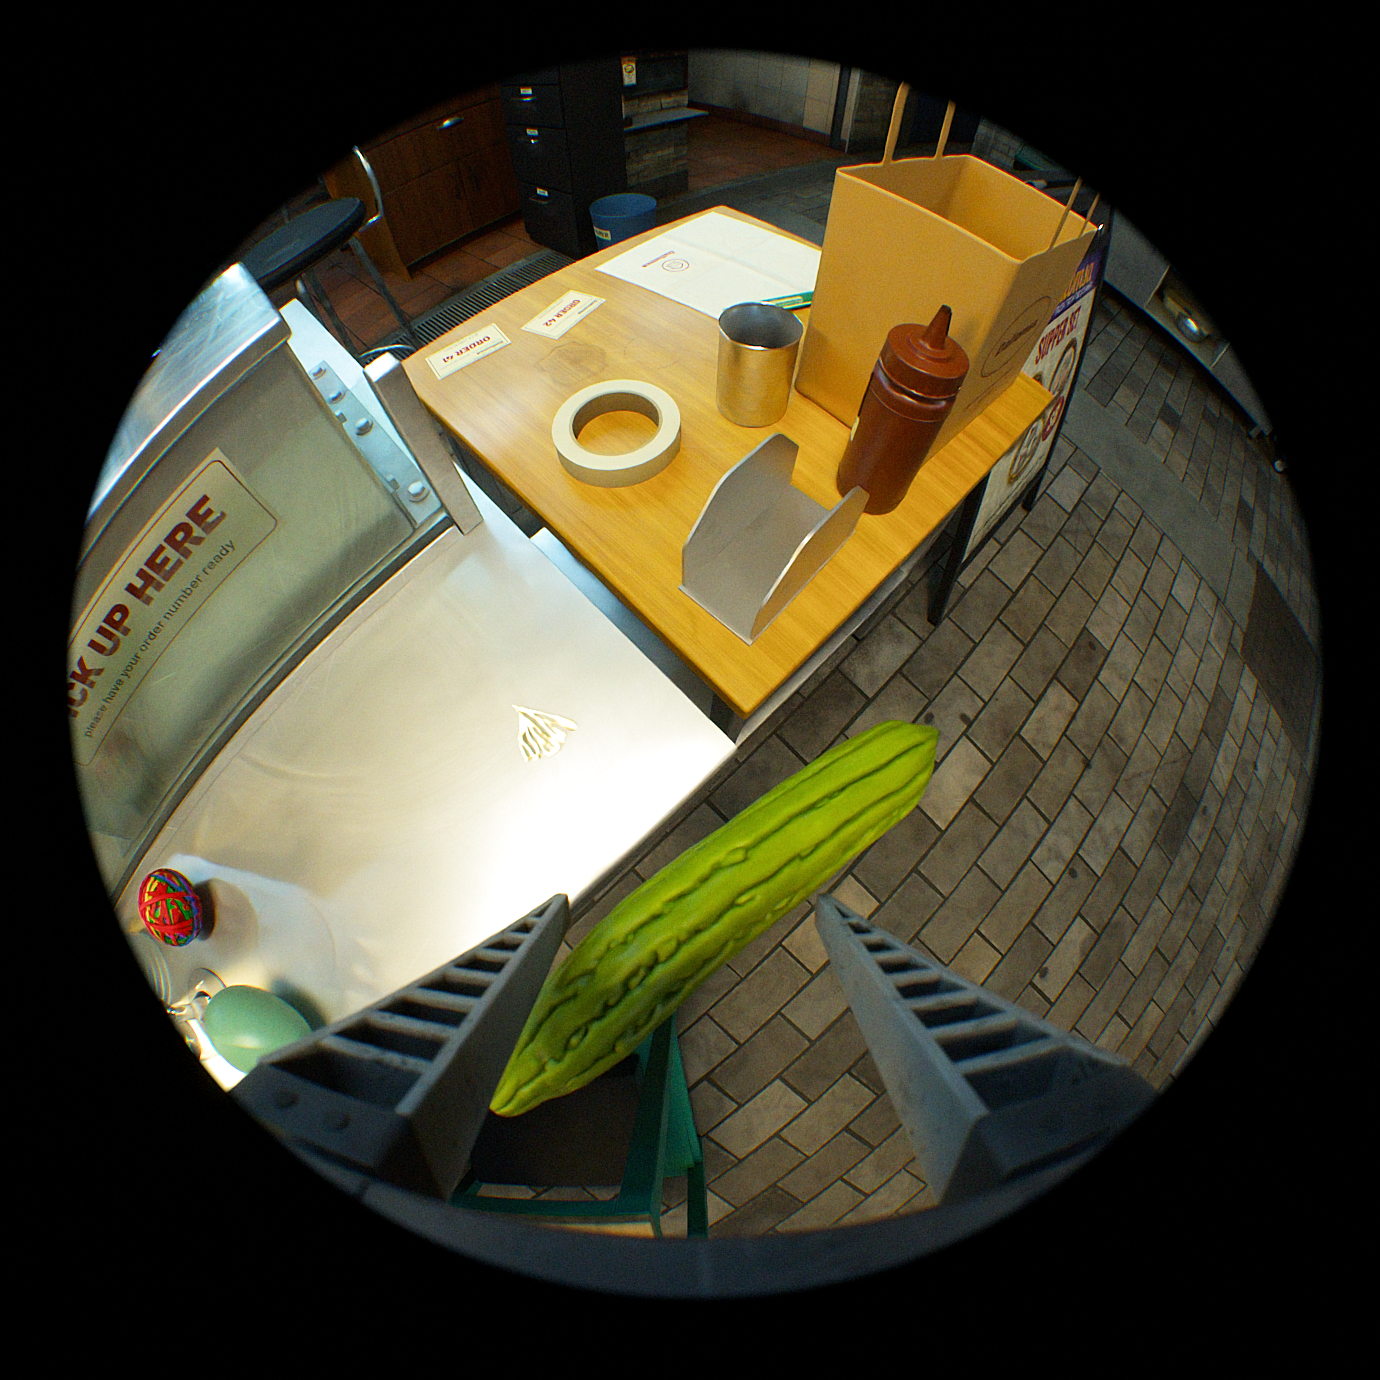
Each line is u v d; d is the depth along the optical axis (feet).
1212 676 3.993
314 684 0.977
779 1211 2.644
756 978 3.276
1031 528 4.428
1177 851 3.470
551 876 0.875
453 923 0.843
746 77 6.898
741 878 0.479
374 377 0.659
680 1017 3.182
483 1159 2.136
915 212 0.851
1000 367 1.342
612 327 1.716
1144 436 5.015
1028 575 4.274
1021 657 4.022
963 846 3.548
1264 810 3.520
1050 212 1.041
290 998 0.767
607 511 1.450
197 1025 0.706
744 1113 2.949
